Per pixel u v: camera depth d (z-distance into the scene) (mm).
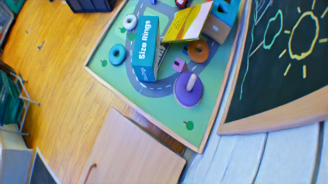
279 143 126
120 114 560
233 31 547
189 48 507
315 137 69
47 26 1270
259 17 314
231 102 349
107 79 513
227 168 249
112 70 521
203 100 481
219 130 346
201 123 463
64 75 1084
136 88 500
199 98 449
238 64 388
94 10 1217
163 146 526
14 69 1167
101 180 497
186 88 462
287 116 113
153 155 519
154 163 511
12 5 1232
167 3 590
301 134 92
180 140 435
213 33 511
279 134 132
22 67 1161
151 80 486
